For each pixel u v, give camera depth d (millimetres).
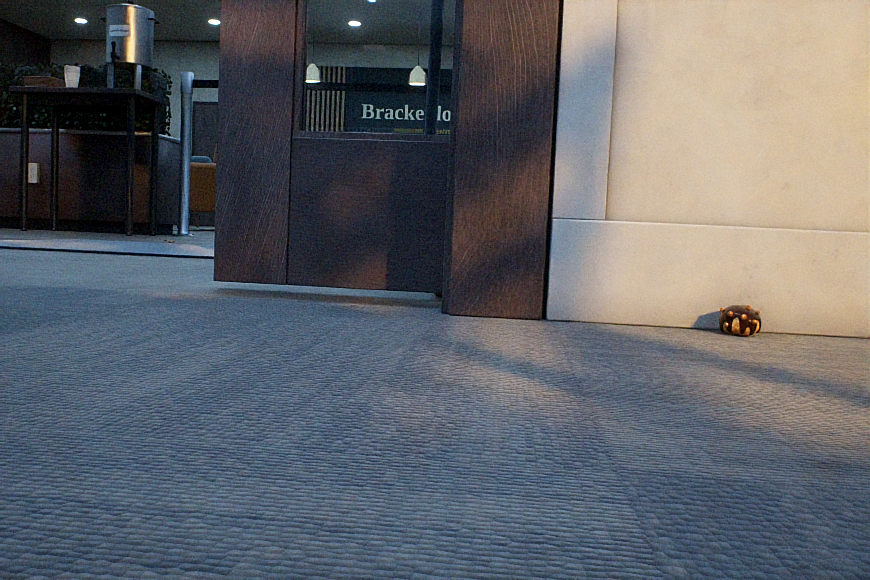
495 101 903
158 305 895
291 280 1127
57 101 4057
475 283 921
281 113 1110
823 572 240
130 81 4446
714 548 256
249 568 226
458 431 393
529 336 772
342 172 1107
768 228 885
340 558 236
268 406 427
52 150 4365
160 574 219
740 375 597
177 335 671
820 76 876
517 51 896
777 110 884
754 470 347
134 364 530
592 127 901
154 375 496
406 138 1097
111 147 4423
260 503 279
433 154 1091
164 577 217
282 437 367
